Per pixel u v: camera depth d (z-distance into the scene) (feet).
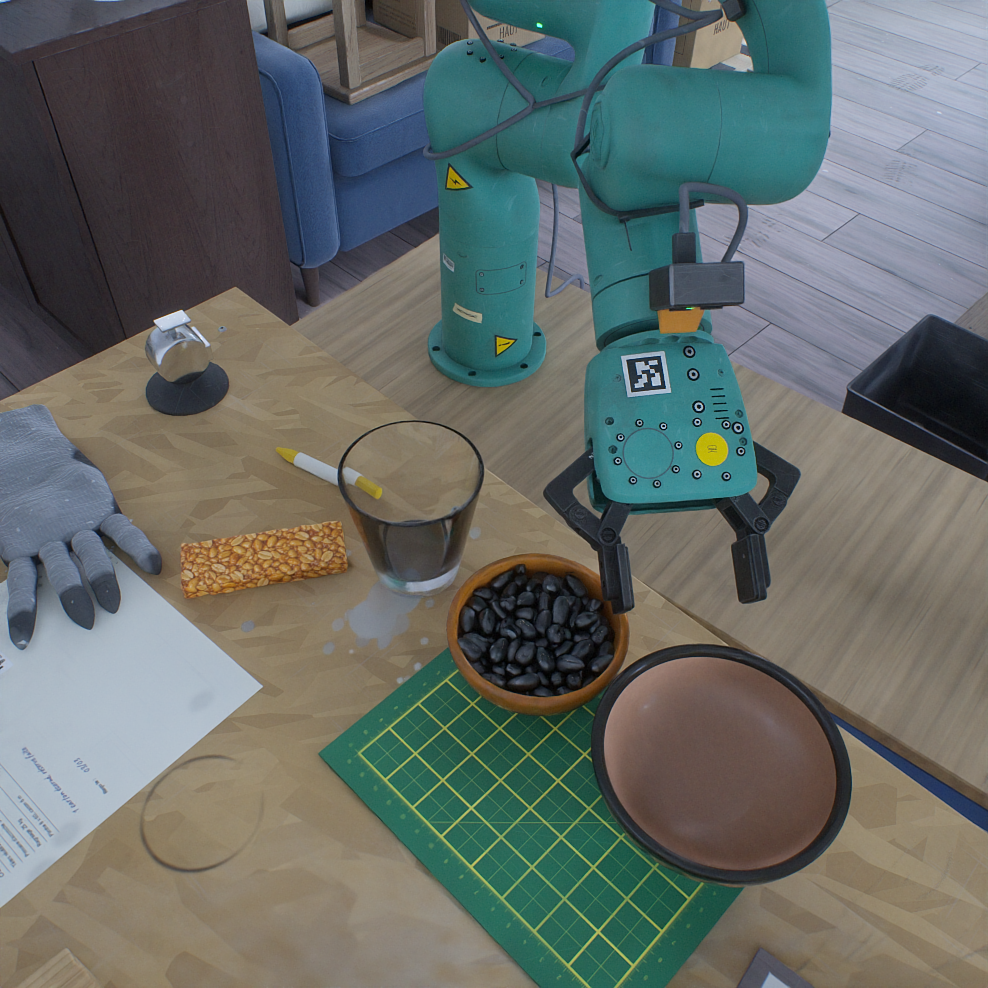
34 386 2.742
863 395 5.576
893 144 9.578
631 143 1.725
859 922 1.766
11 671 2.099
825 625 2.539
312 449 2.586
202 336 2.661
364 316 3.423
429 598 2.253
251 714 2.037
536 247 2.959
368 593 2.260
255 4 7.420
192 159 5.638
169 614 2.209
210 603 2.233
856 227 8.511
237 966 1.696
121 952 1.709
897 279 7.972
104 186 5.330
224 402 2.709
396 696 2.061
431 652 2.151
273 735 2.005
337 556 2.275
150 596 2.243
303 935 1.734
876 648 2.492
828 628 2.533
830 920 1.768
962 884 1.817
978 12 11.977
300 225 6.783
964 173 9.204
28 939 1.721
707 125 1.733
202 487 2.484
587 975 1.686
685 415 1.906
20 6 4.954
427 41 7.168
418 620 2.210
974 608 2.586
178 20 5.125
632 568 2.659
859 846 1.864
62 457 2.463
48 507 2.307
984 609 2.584
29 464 2.429
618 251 1.956
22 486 2.388
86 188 5.259
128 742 1.987
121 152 5.294
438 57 2.587
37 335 7.271
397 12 7.614
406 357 3.270
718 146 1.753
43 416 2.610
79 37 4.772
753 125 1.755
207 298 6.272
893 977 1.702
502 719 2.028
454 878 1.798
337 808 1.898
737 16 1.914
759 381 3.215
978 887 1.814
